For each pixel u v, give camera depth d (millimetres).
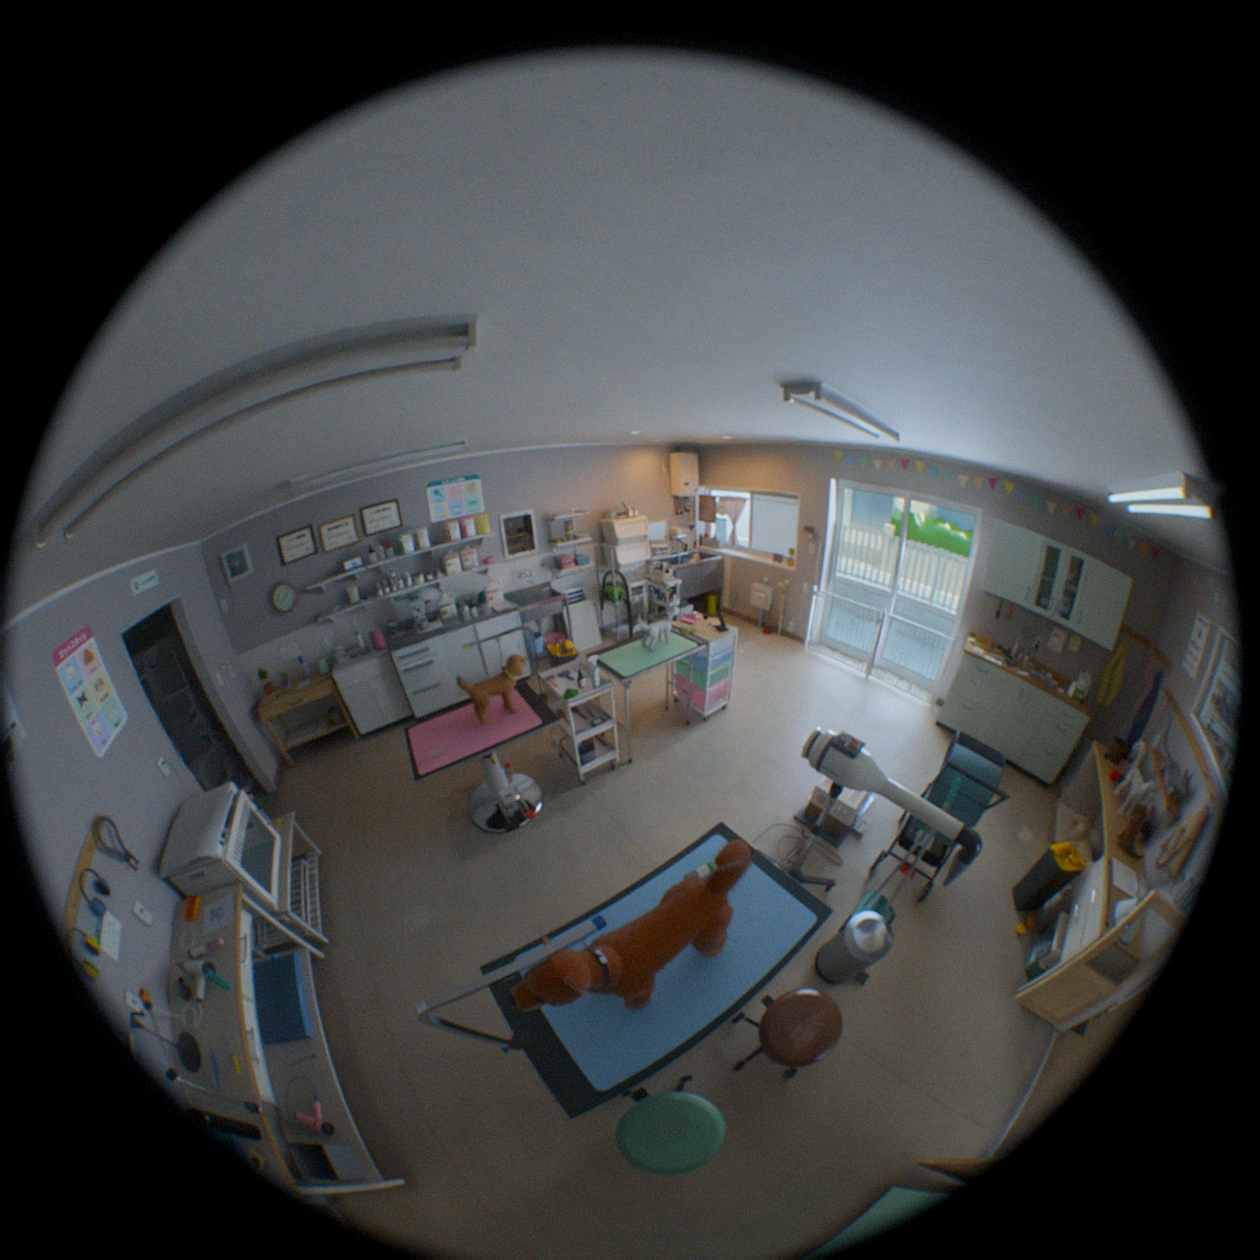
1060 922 639
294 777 2589
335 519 2570
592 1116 757
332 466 1631
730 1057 971
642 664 2496
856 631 3464
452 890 1829
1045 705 1630
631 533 4058
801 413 1697
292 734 2826
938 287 213
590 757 2527
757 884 1146
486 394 1147
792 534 4070
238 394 297
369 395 770
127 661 772
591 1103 526
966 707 2307
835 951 1152
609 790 2536
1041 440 621
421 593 3375
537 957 494
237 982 504
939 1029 714
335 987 1120
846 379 902
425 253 242
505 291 422
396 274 267
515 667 2082
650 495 4489
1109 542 936
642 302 529
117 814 450
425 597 3415
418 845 2104
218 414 321
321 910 1536
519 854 2082
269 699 2507
